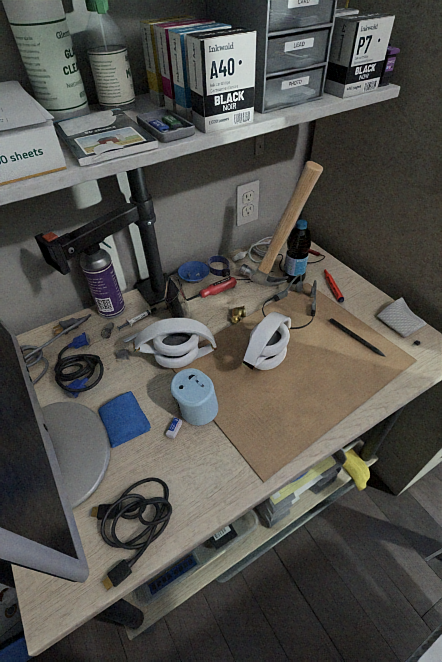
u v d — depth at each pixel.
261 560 1.179
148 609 0.941
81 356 0.796
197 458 0.648
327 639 1.044
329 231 1.047
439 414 0.970
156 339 0.731
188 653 1.032
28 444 0.495
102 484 0.622
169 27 0.536
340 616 1.077
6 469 0.393
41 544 0.376
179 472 0.632
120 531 0.573
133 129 0.542
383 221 0.876
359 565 1.161
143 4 0.618
